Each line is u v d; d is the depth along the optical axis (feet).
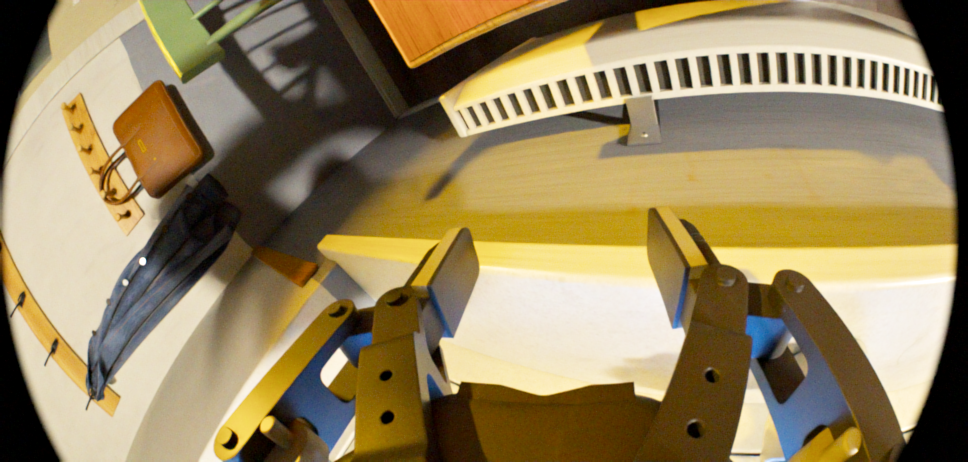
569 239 0.683
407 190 1.443
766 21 0.463
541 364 0.887
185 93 1.704
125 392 1.003
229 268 2.237
